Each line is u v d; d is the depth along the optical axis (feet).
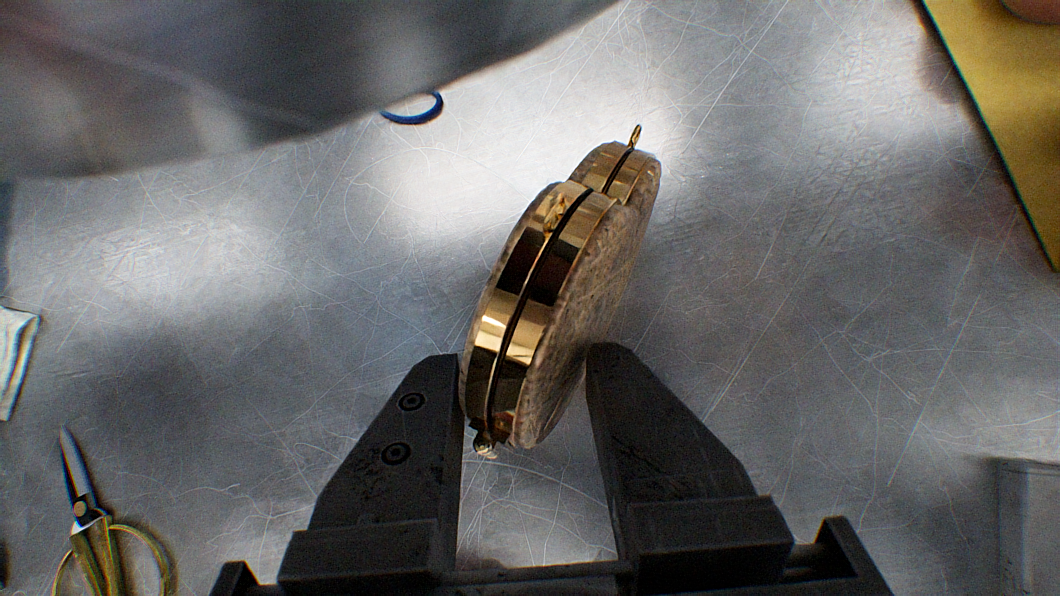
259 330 0.999
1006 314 0.803
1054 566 0.691
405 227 0.987
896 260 0.842
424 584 0.391
